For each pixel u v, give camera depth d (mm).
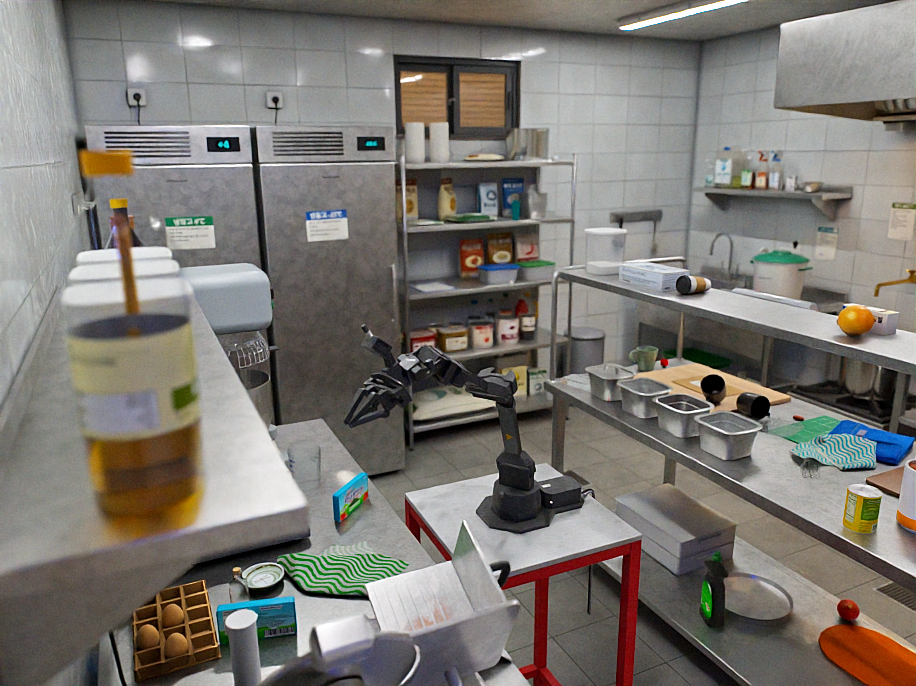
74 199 2357
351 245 3620
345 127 3471
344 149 3494
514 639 2690
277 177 3383
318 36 4040
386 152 3590
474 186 4683
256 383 2244
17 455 763
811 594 2616
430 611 1228
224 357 1125
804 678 2199
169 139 3148
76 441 799
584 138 4964
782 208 4744
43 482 699
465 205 4687
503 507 1832
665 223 5456
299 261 3523
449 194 4408
